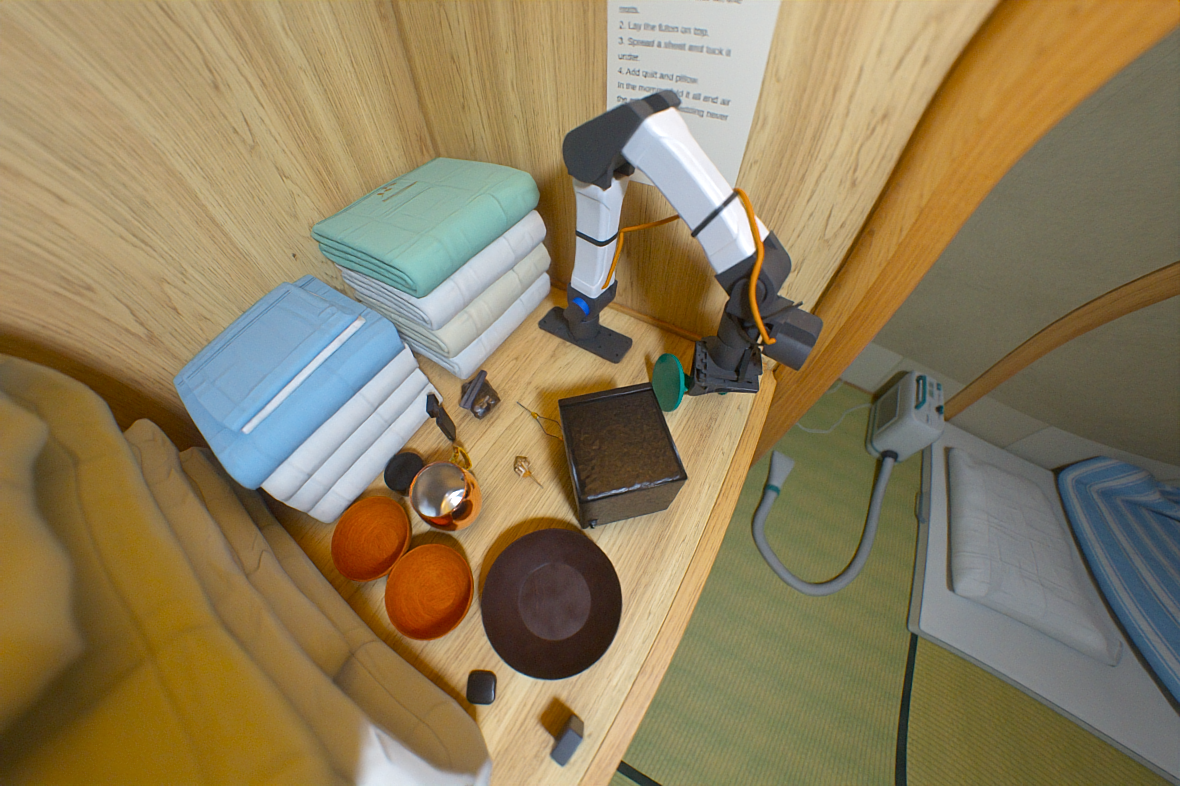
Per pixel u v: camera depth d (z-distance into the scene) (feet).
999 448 4.052
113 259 1.138
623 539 1.619
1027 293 2.860
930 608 3.040
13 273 0.985
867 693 2.847
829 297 1.564
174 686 0.536
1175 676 2.577
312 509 1.559
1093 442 3.367
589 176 1.306
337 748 0.666
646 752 2.755
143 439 1.188
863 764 2.520
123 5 0.961
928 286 3.490
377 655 1.203
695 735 2.812
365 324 1.540
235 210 1.467
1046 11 0.667
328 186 1.827
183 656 0.573
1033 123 0.761
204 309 1.521
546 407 2.064
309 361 1.335
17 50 0.888
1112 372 2.872
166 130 1.117
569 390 2.129
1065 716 2.601
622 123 1.070
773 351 1.366
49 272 1.030
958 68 0.789
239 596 0.874
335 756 0.652
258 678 0.599
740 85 1.181
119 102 1.009
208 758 0.476
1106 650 2.499
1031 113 0.752
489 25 1.459
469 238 1.648
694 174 1.114
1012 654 2.718
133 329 1.275
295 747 0.517
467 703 1.239
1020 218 2.535
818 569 3.632
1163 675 2.600
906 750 2.550
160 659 0.562
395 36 1.689
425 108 2.055
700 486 1.755
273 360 1.305
